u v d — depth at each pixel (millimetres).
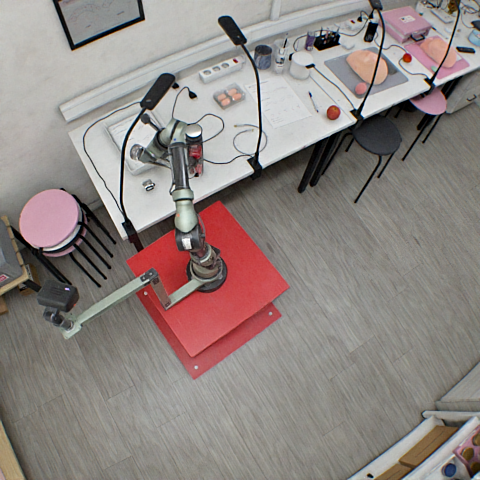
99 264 2188
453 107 2321
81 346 2034
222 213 1608
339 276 2078
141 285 1039
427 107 1907
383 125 1870
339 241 2148
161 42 1464
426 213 2175
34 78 1307
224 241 1565
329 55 1696
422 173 2273
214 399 1902
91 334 2053
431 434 1590
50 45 1217
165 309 1396
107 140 1580
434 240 2113
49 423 1901
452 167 2280
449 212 2169
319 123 1550
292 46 1725
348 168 2309
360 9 1744
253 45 1734
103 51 1364
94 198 2226
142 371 1972
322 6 1645
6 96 1305
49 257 2223
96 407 1920
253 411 1870
